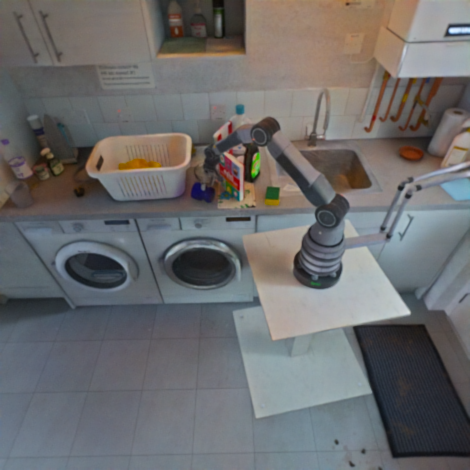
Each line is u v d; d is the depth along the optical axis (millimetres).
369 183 1611
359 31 1499
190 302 2137
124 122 1786
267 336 1965
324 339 1943
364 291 1274
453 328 1988
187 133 1850
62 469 1526
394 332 1969
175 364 1870
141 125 1810
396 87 1609
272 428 1628
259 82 1659
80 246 1658
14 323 2082
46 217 1486
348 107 1754
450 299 1993
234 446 1577
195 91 1686
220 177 1305
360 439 1586
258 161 1577
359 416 1658
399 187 1074
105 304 2139
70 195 1574
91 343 1973
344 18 1460
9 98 1605
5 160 1565
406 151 1771
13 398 1756
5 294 2181
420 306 2103
